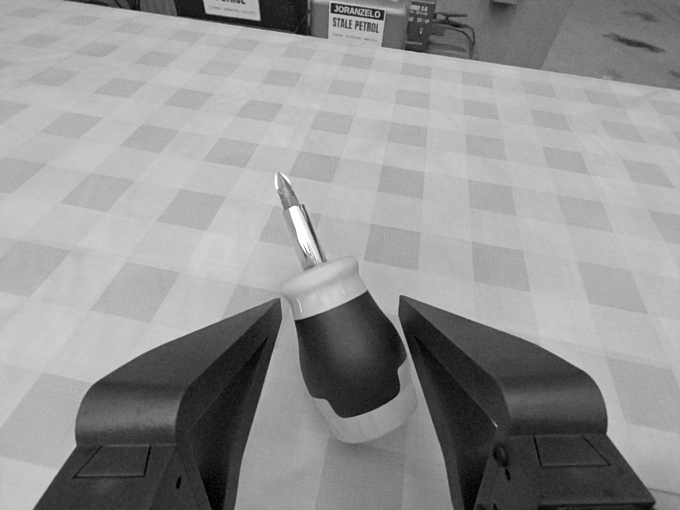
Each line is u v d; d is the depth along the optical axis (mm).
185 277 211
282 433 161
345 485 150
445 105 367
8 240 220
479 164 304
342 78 390
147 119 315
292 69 396
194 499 76
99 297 199
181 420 69
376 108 354
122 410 68
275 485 148
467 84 401
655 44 2689
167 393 70
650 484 158
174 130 307
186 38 431
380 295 212
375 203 264
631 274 236
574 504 58
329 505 145
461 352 87
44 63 368
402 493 150
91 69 366
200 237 232
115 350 180
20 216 233
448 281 222
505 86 404
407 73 409
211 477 94
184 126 312
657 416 177
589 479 61
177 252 223
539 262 237
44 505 59
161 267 215
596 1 3347
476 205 270
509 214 266
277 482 149
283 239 235
